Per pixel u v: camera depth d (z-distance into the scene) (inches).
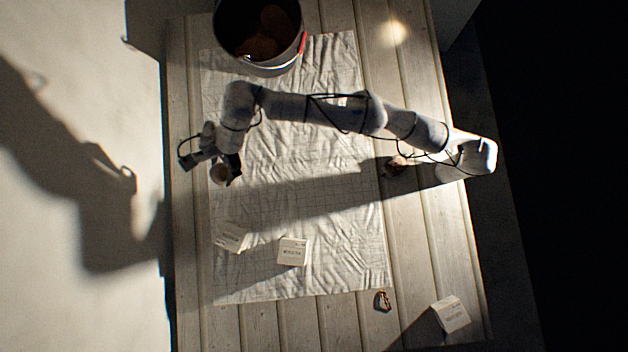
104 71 40.35
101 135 38.34
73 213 32.77
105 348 34.74
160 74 54.70
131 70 46.27
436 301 46.56
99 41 40.12
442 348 75.09
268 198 49.94
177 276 48.67
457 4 68.26
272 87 52.82
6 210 26.11
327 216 49.11
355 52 53.17
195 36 54.91
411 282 47.12
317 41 53.77
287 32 51.03
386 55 52.89
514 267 77.25
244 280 48.13
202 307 47.80
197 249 49.19
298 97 29.12
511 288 76.53
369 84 52.22
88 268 33.81
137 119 46.21
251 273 48.25
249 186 50.36
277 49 50.47
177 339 49.43
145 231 44.71
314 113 29.31
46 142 30.66
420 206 48.79
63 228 31.34
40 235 28.82
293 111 28.95
